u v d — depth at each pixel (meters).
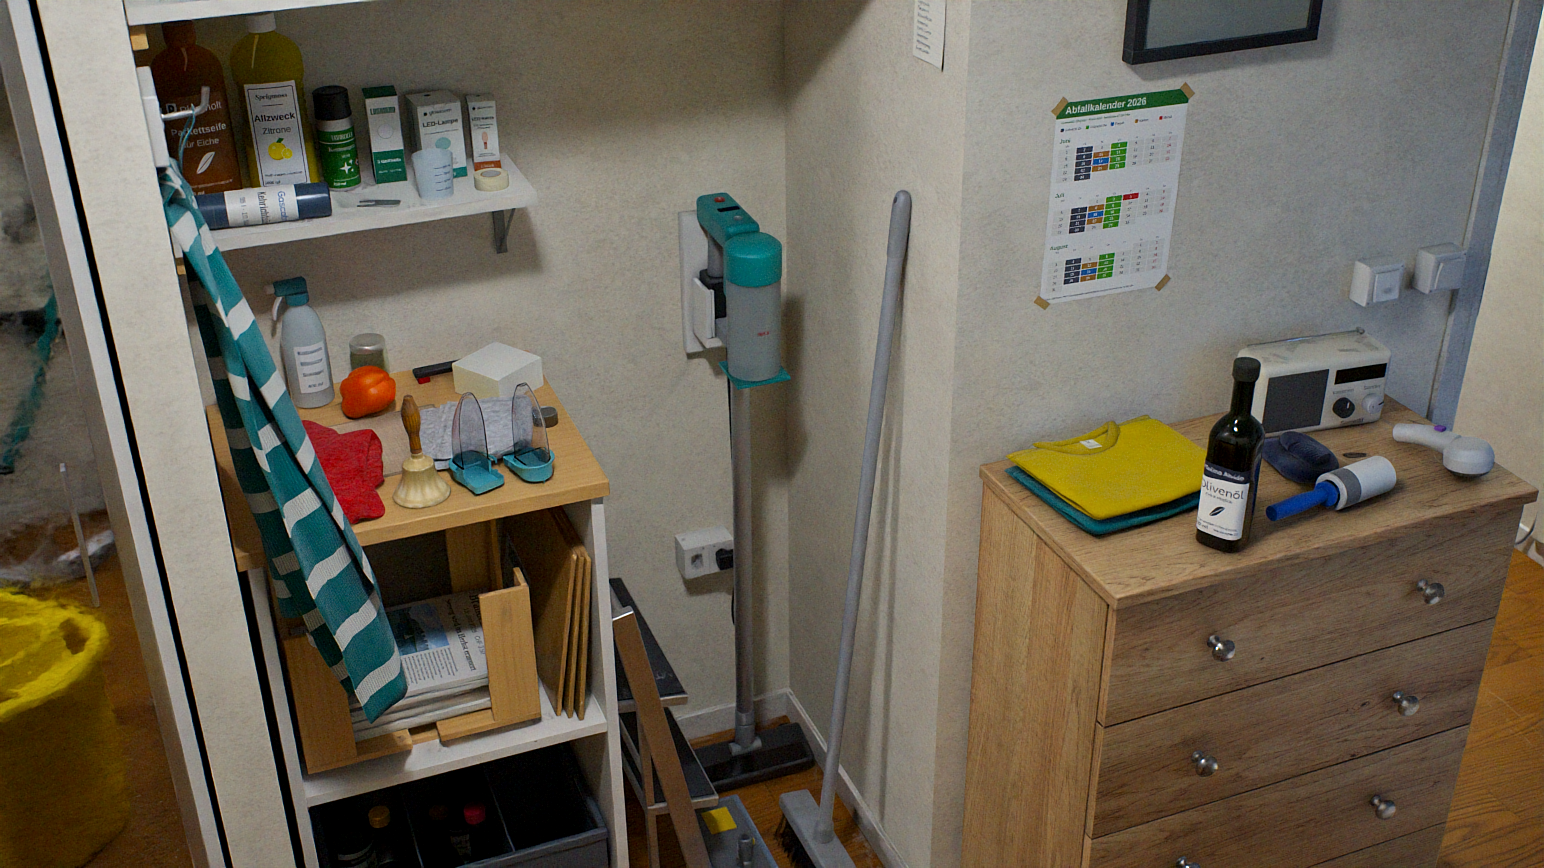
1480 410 3.876
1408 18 2.335
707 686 3.235
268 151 2.360
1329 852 2.528
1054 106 2.181
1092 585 2.140
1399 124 2.417
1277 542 2.195
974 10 2.072
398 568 2.855
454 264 2.642
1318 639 2.290
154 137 1.782
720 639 3.194
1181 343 2.451
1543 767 3.156
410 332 2.667
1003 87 2.139
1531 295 3.663
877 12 2.328
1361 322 2.570
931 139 2.243
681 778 2.714
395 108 2.420
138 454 2.115
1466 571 2.345
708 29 2.624
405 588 2.879
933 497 2.463
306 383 2.550
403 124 2.510
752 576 3.154
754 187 2.781
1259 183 2.369
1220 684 2.255
